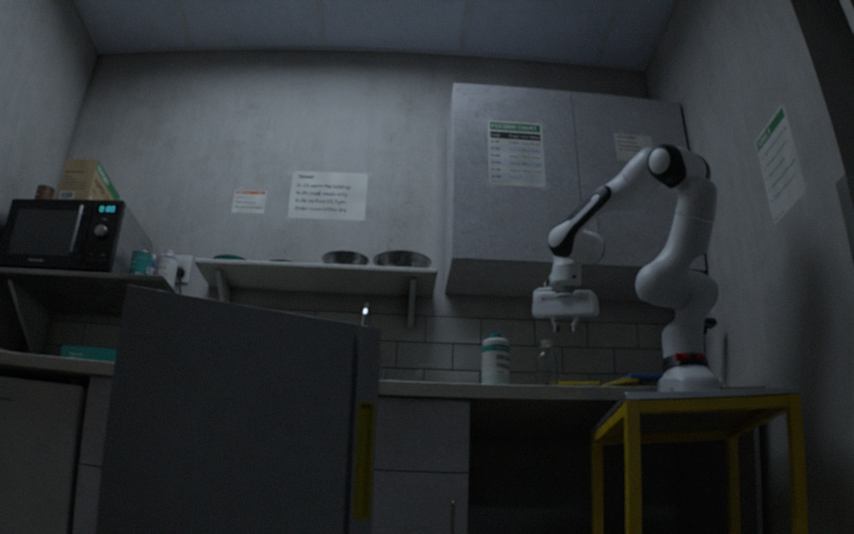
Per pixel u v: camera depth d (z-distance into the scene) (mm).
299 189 2830
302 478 1139
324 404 1198
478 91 2637
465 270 2469
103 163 2863
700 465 2240
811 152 1687
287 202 2808
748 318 2056
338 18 2912
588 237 2062
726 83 2230
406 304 2661
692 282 1786
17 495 1747
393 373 2553
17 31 2300
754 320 2013
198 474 1076
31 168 2557
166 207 2789
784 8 1782
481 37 2998
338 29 2979
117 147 2894
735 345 2137
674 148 1773
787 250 1824
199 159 2876
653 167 1798
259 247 2732
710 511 2110
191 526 1042
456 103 2613
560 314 2125
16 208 2331
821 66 1651
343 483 1162
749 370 2023
